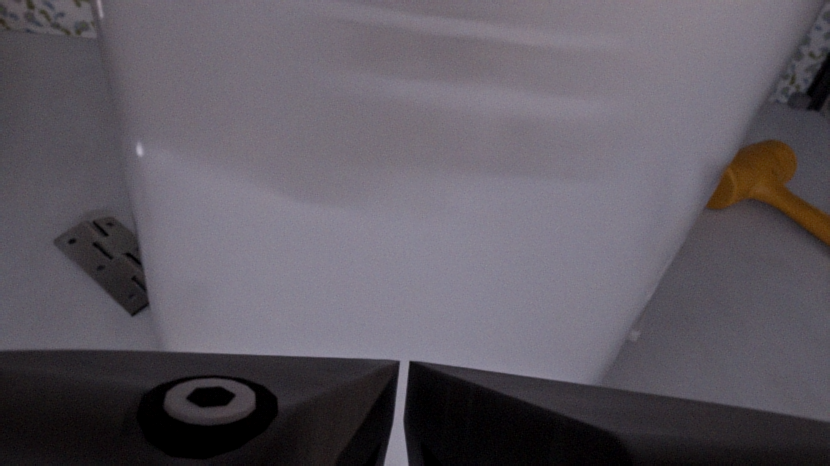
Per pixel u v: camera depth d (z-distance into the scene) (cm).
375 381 6.9
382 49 16.3
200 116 19.8
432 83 16.7
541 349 24.8
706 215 67.0
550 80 16.7
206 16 17.5
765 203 70.5
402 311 22.2
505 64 16.3
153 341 44.7
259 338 24.8
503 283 21.6
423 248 20.3
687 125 19.4
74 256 49.1
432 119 17.4
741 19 17.3
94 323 45.2
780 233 66.4
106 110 65.3
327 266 21.3
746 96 20.4
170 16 18.3
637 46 16.6
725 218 67.1
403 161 18.3
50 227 51.6
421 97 17.0
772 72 20.7
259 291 23.2
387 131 17.7
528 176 18.7
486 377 7.0
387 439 9.6
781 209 65.9
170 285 27.0
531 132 17.7
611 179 19.6
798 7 18.6
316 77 17.2
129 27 20.0
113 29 21.1
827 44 86.8
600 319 25.4
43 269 48.2
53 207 53.4
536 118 17.4
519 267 21.2
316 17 16.2
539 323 23.6
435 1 15.4
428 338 23.0
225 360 5.5
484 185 18.8
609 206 20.4
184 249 24.4
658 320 53.9
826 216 63.8
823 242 63.7
